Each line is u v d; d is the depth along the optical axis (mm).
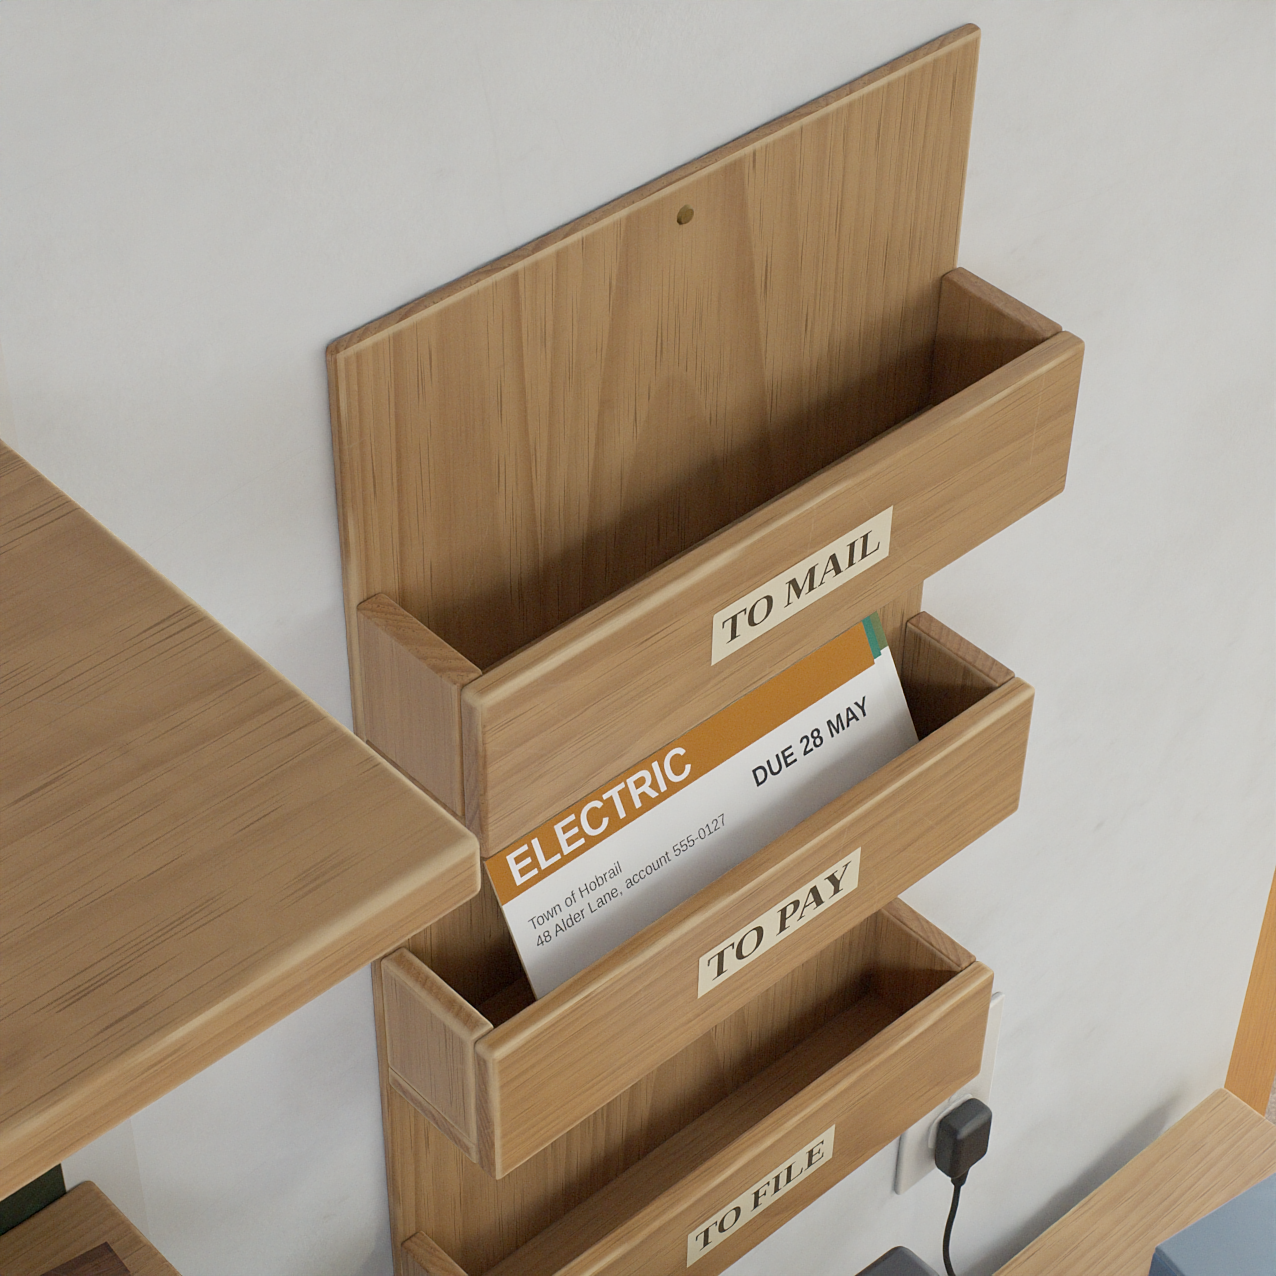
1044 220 1175
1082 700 1429
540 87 925
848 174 1051
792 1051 1385
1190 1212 1724
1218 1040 1815
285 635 978
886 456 1045
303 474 942
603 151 963
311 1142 1152
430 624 1017
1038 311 1209
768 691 1185
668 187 985
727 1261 1300
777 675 1188
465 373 960
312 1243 1192
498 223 945
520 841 1118
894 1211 1598
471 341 954
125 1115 648
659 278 1006
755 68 996
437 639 970
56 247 820
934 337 1148
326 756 709
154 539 910
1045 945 1553
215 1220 1133
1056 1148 1718
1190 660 1493
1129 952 1640
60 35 782
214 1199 1125
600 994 1098
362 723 1021
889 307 1115
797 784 1199
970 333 1130
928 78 1055
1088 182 1184
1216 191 1260
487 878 1127
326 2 843
